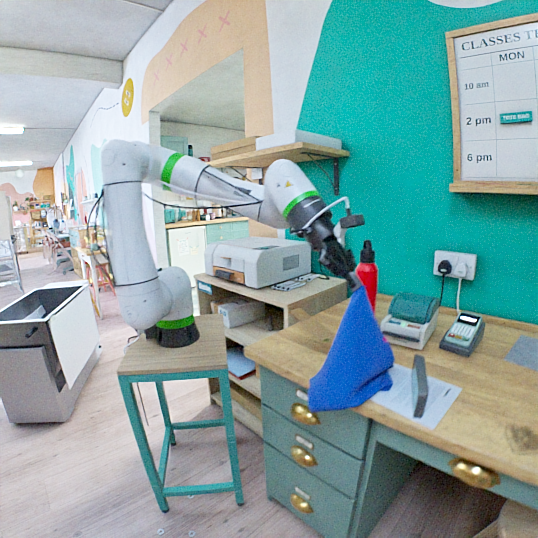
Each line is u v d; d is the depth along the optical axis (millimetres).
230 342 1676
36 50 2309
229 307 1433
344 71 1126
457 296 925
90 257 2760
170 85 2199
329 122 1236
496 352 694
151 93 2481
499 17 669
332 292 1222
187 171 823
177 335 936
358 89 1102
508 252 819
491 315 884
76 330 1620
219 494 1028
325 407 572
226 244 1391
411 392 586
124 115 3081
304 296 1098
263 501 996
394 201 1094
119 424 1417
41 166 8965
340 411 645
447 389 576
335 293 1239
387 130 1055
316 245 659
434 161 951
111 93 3399
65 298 1890
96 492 975
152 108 2511
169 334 932
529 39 623
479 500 856
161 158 821
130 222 712
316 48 1195
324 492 730
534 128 684
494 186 757
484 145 807
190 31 1890
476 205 874
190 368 819
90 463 1125
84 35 2283
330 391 572
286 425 801
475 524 765
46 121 4580
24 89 3113
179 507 955
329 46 1147
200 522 895
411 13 866
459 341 718
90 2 1826
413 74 929
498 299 861
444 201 953
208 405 1626
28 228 9395
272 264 1233
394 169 1069
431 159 957
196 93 2970
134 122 2864
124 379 790
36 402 1293
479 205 866
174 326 930
